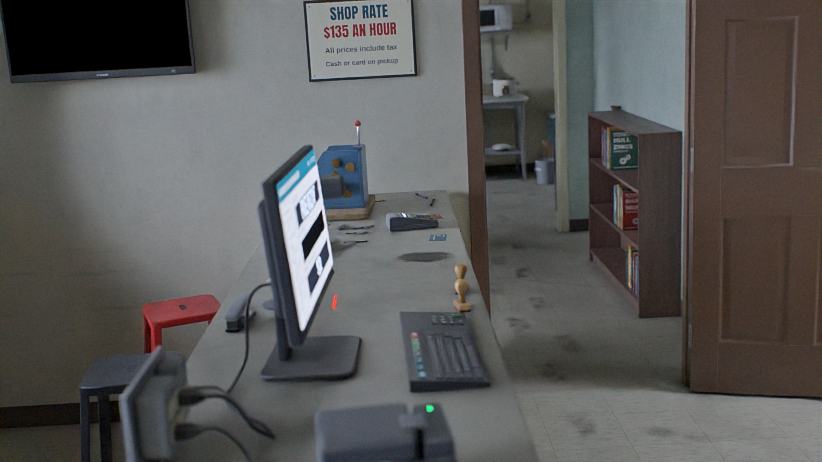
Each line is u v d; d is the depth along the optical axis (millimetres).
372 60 3792
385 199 3768
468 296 2373
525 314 5296
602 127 5834
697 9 3727
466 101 3835
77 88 3807
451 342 1966
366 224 3309
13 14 3671
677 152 4920
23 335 4027
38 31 3686
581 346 4735
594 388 4194
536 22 9853
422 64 3812
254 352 2044
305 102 3836
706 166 3851
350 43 3776
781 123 3742
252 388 1838
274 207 1637
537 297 5606
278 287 1737
